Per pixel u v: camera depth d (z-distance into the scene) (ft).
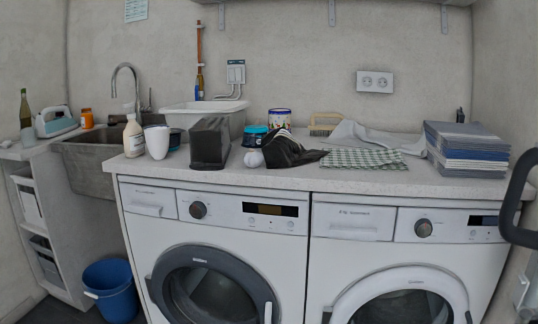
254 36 4.269
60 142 3.870
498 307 2.317
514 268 2.192
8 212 4.006
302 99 4.351
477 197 2.160
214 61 4.501
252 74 4.423
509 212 1.303
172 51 4.613
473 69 3.586
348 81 4.135
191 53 4.550
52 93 4.942
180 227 3.056
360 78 3.965
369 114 4.181
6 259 3.852
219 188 2.818
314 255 2.779
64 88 5.239
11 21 3.647
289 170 2.663
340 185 2.417
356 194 2.566
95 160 3.825
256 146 3.382
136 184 3.063
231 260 2.899
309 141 3.643
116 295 4.179
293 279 2.903
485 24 2.998
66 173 4.291
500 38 2.643
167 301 3.286
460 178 2.357
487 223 2.292
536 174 2.026
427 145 2.960
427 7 3.581
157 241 3.190
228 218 2.872
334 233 2.569
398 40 3.817
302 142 3.600
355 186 2.390
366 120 4.213
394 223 2.518
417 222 2.427
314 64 4.184
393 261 2.614
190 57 4.571
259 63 4.357
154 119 4.968
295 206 2.679
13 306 3.809
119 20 4.688
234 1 4.192
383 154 2.948
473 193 2.162
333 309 2.801
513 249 2.288
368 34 3.897
